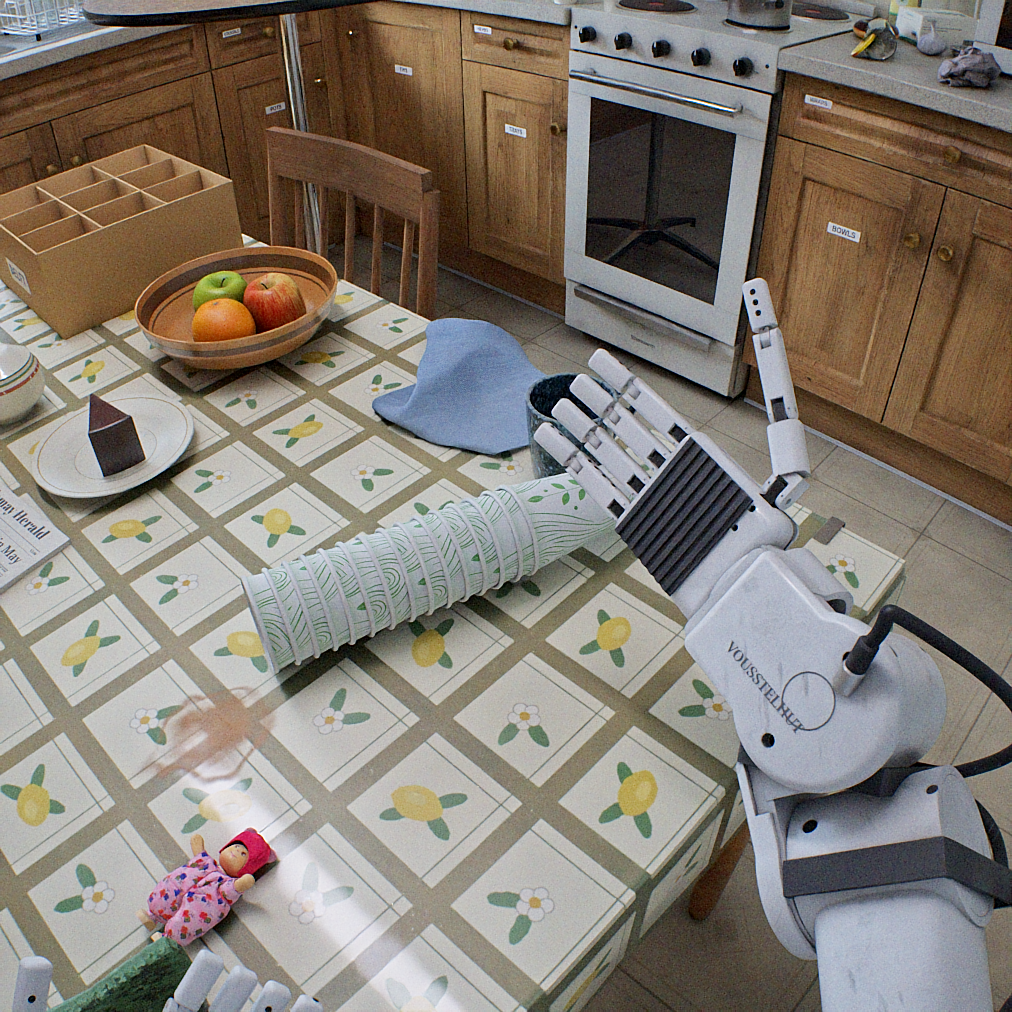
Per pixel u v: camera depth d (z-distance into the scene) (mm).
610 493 535
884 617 338
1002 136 1406
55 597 739
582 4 1927
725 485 471
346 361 1016
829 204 1735
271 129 1313
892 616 336
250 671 677
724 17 1813
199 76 2264
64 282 1044
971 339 1656
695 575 478
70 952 503
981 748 1444
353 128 2701
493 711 647
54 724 639
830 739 366
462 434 890
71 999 392
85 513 823
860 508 1930
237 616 721
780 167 1769
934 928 330
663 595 731
